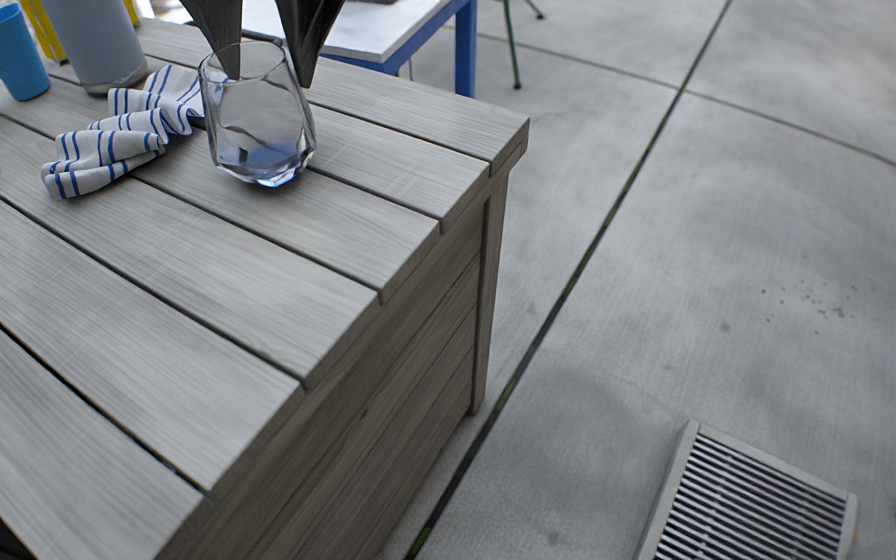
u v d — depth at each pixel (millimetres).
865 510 796
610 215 1232
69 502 282
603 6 1959
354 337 367
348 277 387
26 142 510
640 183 1298
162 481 290
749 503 769
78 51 504
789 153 1377
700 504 816
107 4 489
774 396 932
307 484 439
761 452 817
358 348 380
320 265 397
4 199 458
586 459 873
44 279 388
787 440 879
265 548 418
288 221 418
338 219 418
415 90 533
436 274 500
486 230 564
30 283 386
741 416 911
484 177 460
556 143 1404
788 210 1235
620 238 1183
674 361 984
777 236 1181
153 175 461
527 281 1111
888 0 2208
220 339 349
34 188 460
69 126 522
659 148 1386
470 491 845
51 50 594
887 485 818
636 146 1392
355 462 519
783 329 1022
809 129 1452
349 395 440
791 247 1159
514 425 913
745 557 722
